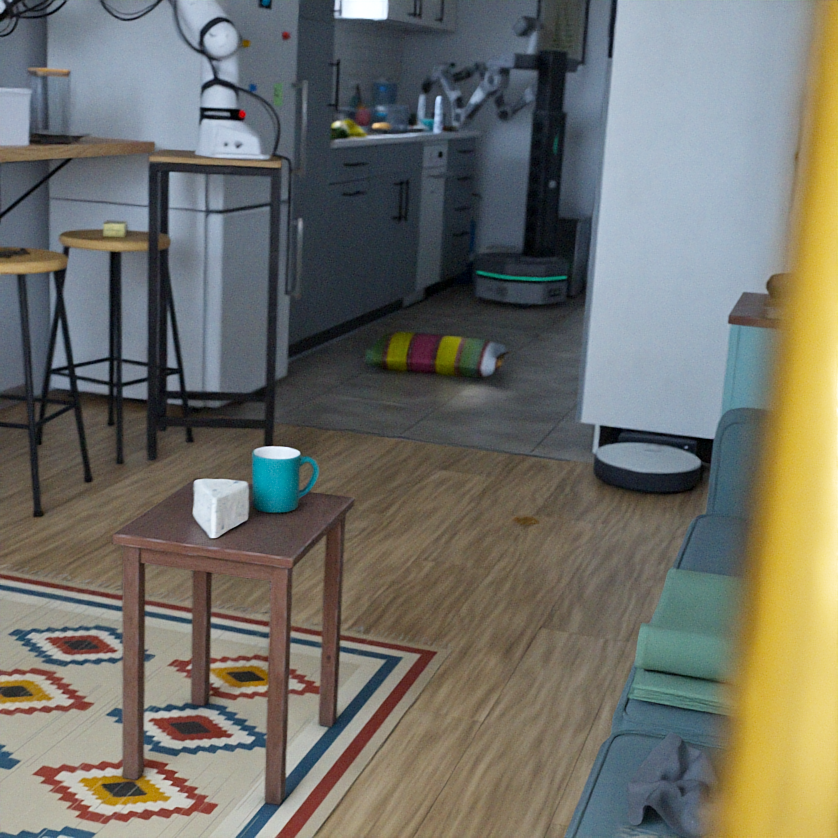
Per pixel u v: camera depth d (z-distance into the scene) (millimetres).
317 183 5485
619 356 4345
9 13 3840
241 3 4374
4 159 3569
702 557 2183
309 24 5203
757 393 2542
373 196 6155
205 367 4587
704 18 4045
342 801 2218
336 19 7047
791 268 132
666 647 1632
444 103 8099
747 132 4079
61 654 2697
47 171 4690
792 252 132
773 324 136
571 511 3818
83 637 2783
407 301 7154
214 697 2549
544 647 2877
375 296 6357
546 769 2360
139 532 2139
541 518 3739
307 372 5419
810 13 129
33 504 3616
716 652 1616
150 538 2115
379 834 2127
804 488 132
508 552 3452
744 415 2448
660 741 1566
